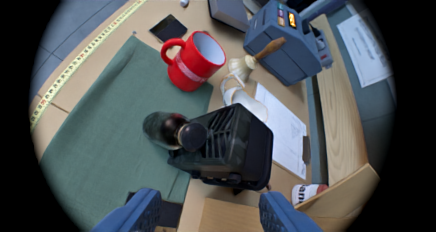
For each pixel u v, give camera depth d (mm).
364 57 581
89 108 224
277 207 64
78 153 203
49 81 207
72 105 219
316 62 493
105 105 245
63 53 951
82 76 239
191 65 277
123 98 266
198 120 264
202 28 450
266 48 386
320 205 172
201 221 268
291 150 500
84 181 197
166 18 374
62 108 211
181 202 264
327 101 597
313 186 408
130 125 259
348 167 428
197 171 238
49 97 202
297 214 56
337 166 457
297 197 415
